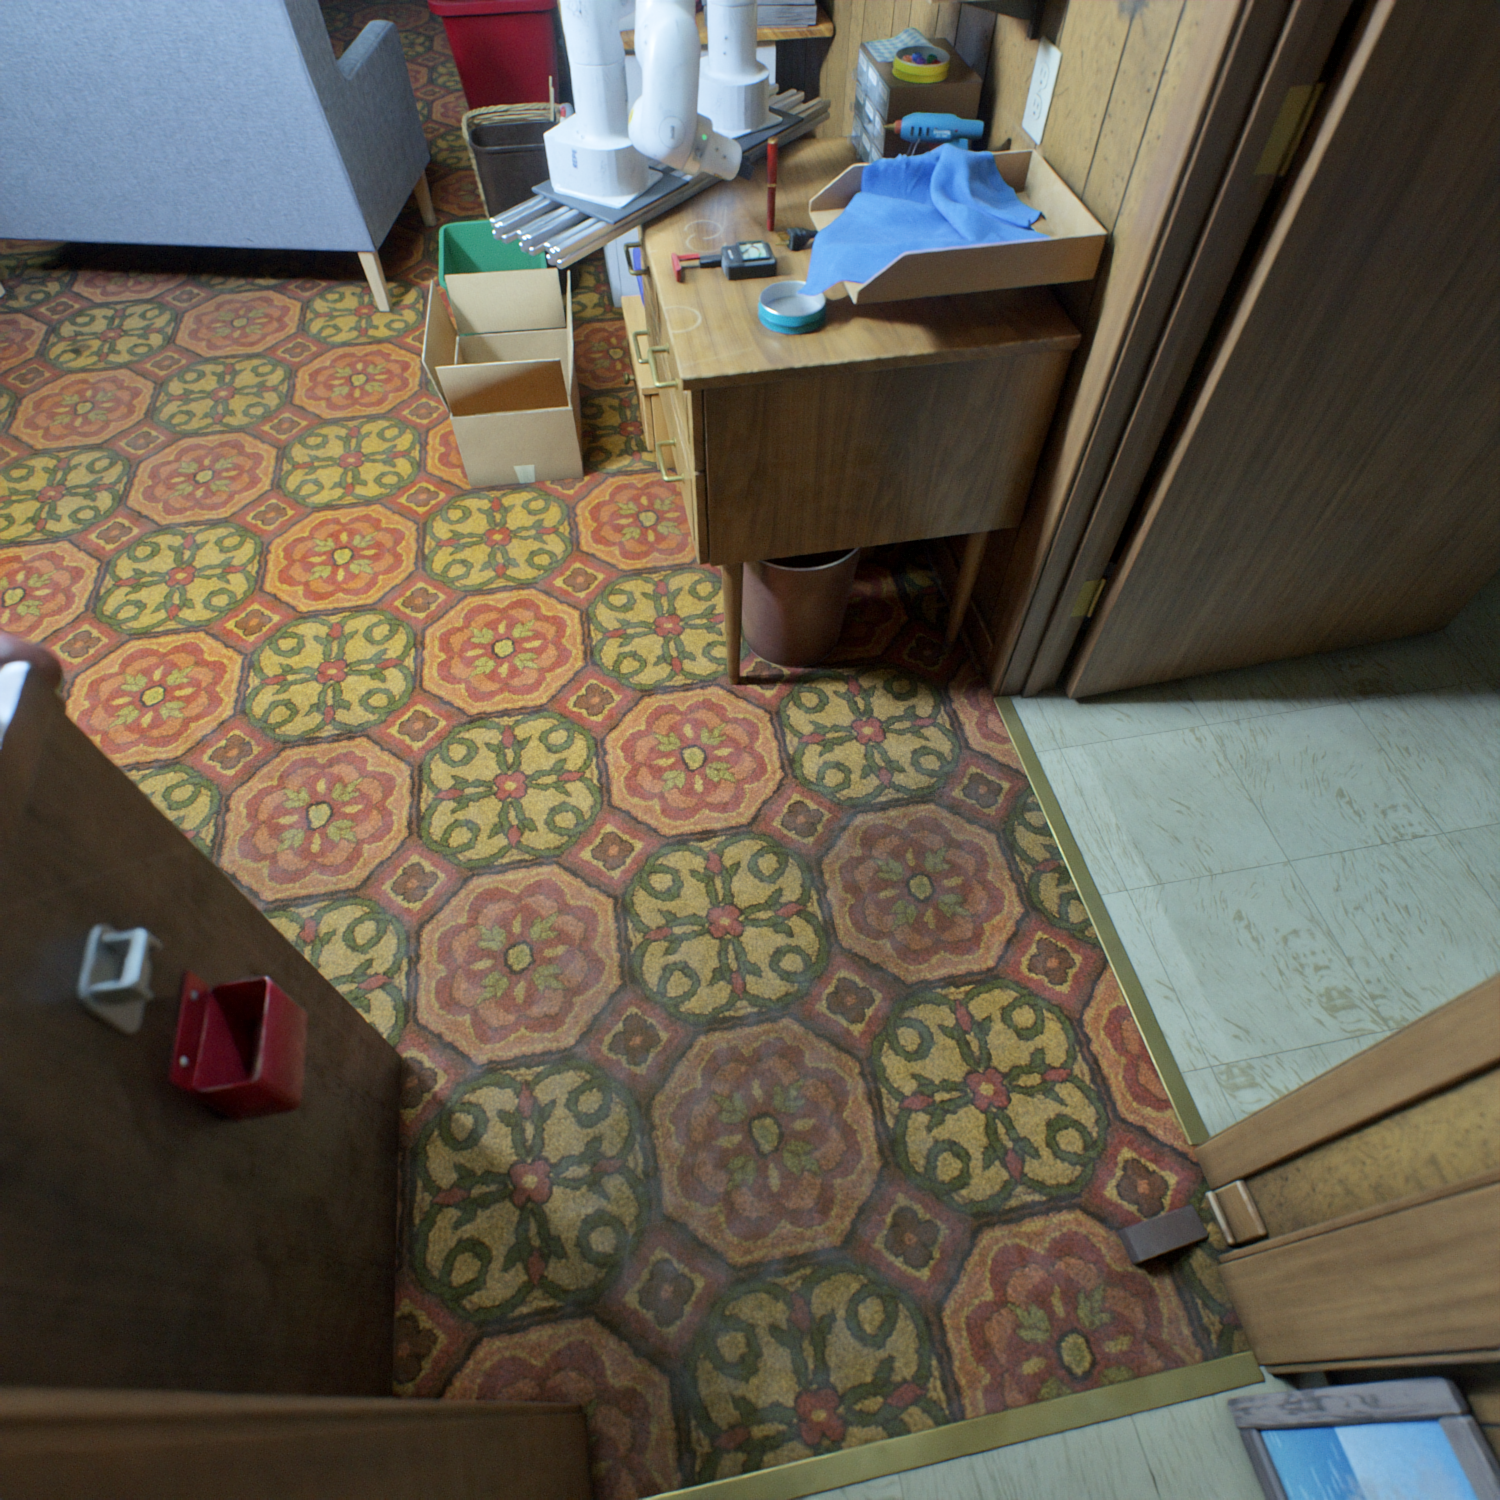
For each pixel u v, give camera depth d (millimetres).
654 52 1219
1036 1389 1183
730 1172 1330
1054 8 1277
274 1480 382
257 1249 888
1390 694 1852
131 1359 678
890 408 1353
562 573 2038
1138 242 1152
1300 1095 1092
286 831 1654
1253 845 1649
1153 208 1113
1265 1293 1160
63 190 2389
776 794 1706
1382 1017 1468
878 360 1272
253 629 1936
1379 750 1771
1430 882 1608
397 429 2334
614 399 2413
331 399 2406
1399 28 937
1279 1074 1415
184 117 2208
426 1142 1352
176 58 2095
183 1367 740
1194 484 1407
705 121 1325
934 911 1570
